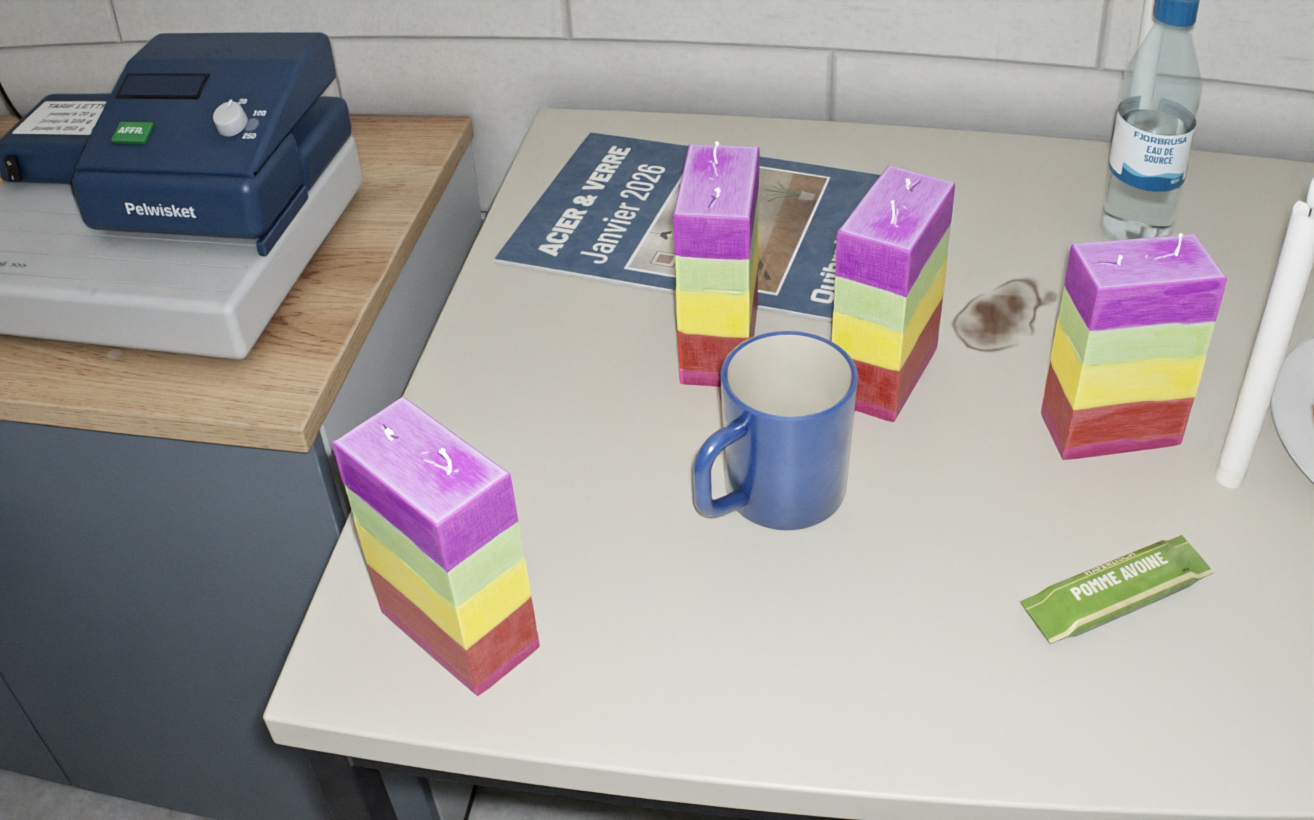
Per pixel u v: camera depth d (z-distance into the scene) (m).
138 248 0.997
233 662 1.166
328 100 1.088
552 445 0.865
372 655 0.732
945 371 0.910
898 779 0.660
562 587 0.770
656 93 1.220
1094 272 0.760
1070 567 0.767
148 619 1.146
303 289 1.046
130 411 0.935
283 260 1.009
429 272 1.188
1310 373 0.869
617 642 0.737
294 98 0.998
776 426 0.739
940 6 1.118
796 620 0.745
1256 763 0.650
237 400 0.941
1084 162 1.125
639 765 0.673
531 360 0.934
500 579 0.677
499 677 0.716
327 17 1.214
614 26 1.181
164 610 1.131
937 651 0.723
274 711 0.701
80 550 1.096
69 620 1.176
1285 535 0.776
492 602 0.680
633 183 1.105
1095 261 0.768
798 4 1.139
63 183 1.084
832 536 0.795
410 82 1.250
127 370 0.973
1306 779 0.638
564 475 0.843
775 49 1.175
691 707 0.701
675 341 0.945
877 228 0.800
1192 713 0.679
